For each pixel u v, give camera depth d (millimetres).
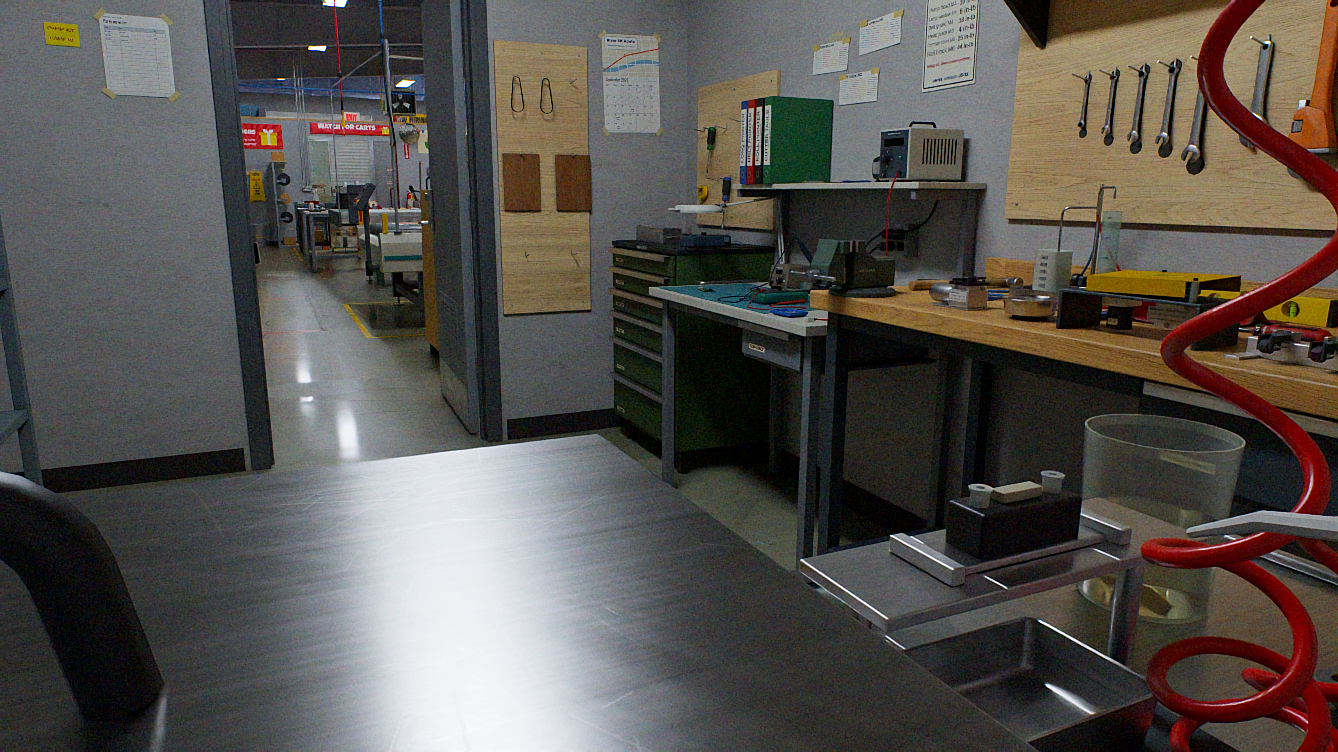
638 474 184
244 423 3511
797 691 104
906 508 2870
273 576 135
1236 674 478
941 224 2608
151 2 3103
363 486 176
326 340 6662
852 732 96
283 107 22574
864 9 2847
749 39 3516
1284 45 1686
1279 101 1703
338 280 11163
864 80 2873
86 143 3102
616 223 4035
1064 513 380
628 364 3811
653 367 3559
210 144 3268
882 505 2978
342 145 23332
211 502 166
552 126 3798
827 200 3125
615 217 4027
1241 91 1767
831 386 2207
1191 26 1849
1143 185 1981
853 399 3085
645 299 3504
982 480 2496
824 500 2280
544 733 96
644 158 4032
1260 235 1774
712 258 3358
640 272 3562
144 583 132
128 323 3267
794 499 3251
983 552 363
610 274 4072
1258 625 532
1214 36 287
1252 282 1776
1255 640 514
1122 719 382
